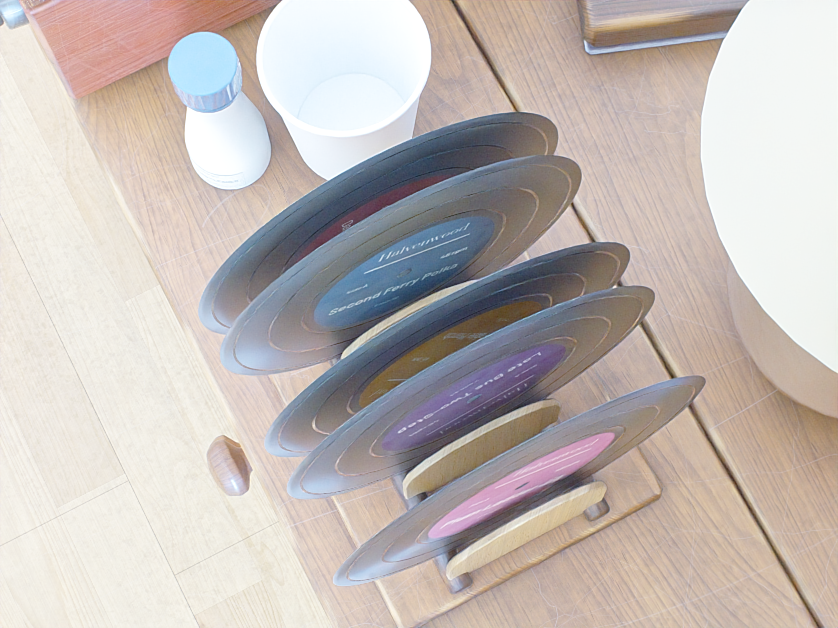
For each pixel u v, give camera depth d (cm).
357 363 66.4
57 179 159.2
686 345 83.4
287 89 83.5
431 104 87.2
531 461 66.7
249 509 150.1
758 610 79.7
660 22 84.9
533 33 88.2
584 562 80.5
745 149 59.0
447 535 73.4
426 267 74.6
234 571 148.6
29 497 150.8
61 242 157.4
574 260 68.6
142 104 87.5
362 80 86.7
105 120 87.2
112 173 86.4
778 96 56.6
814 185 55.4
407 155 67.5
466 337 71.1
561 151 86.3
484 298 67.0
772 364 75.4
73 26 79.5
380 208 71.5
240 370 74.8
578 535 79.7
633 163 86.1
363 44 84.2
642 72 87.5
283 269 72.4
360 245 67.6
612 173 86.0
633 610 79.8
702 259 84.6
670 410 72.7
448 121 86.9
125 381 153.6
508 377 71.7
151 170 86.4
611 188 85.7
